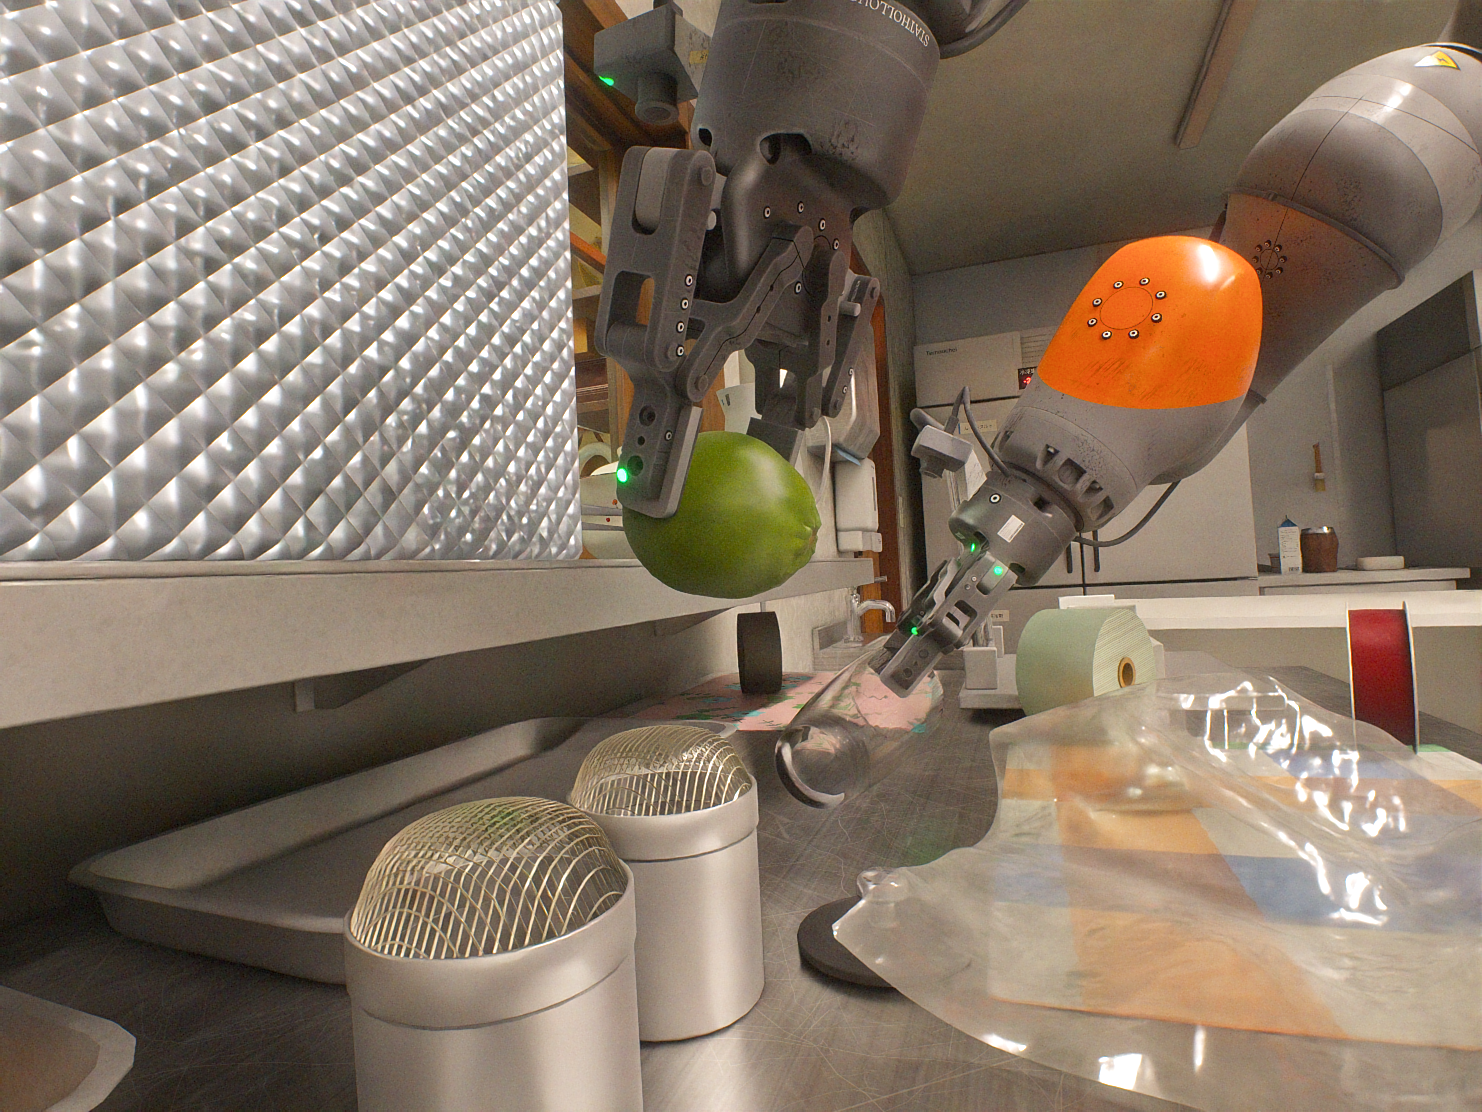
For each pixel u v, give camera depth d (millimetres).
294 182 246
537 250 382
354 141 271
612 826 232
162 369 203
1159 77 2363
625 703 884
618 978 168
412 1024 146
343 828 447
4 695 147
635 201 210
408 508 288
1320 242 486
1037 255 3767
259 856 397
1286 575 2837
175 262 207
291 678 209
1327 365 3326
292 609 210
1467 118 439
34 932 319
